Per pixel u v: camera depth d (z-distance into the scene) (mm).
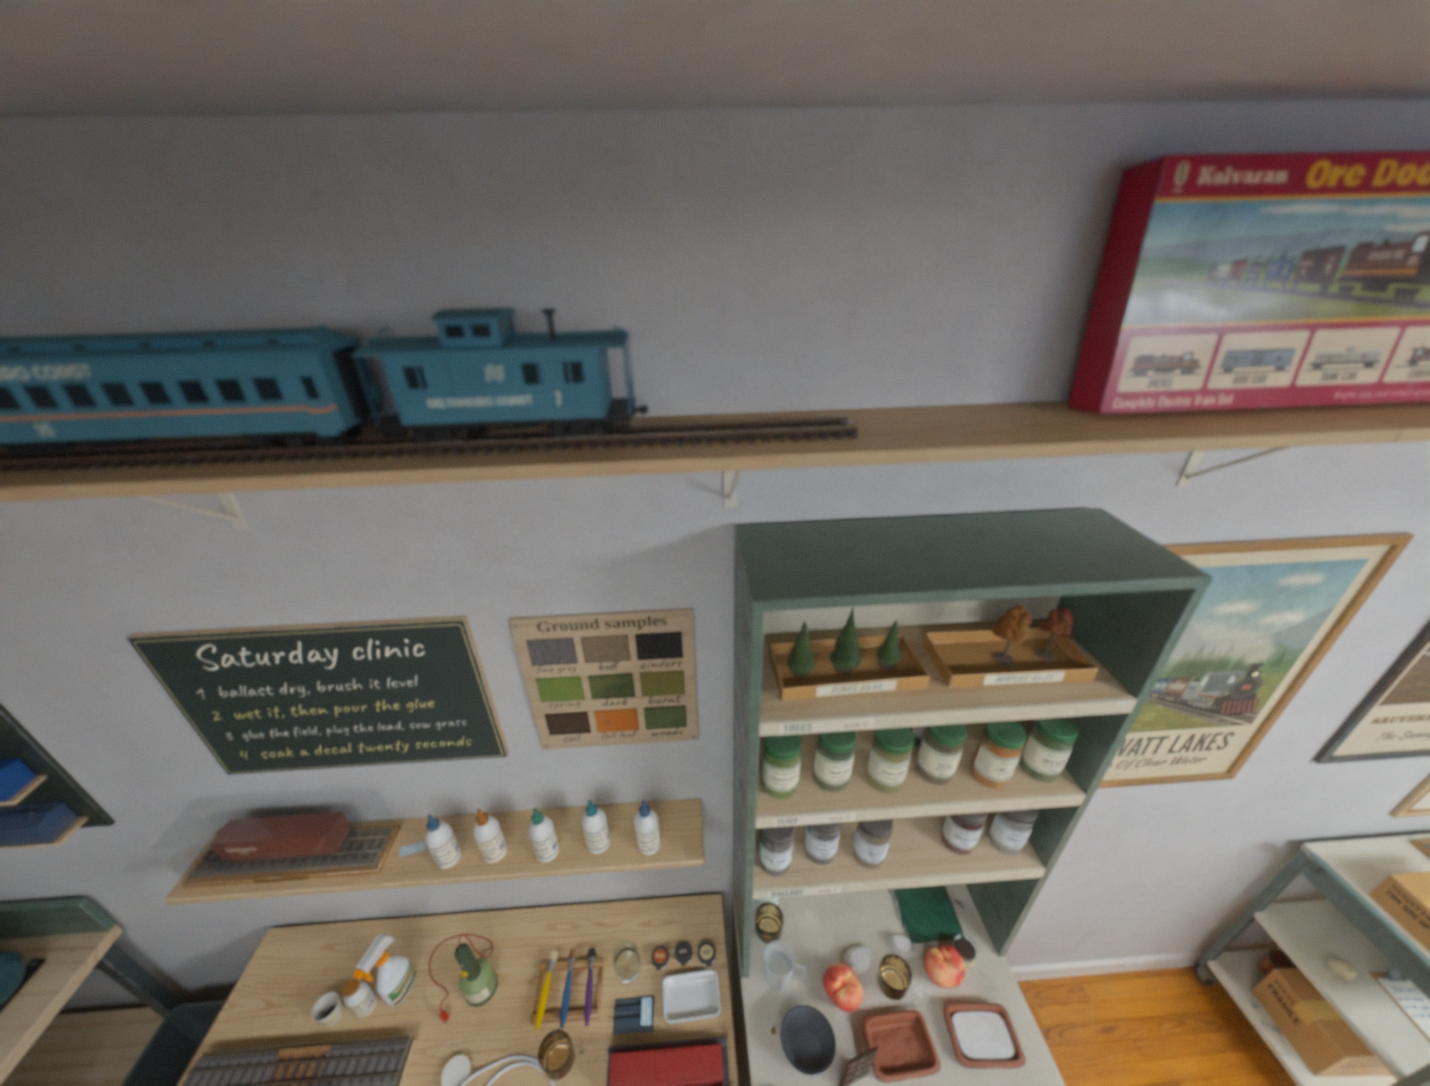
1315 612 1171
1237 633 1189
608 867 1226
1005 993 1314
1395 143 739
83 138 652
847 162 712
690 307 789
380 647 1048
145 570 952
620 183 708
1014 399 891
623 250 747
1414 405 828
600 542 980
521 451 729
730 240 749
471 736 1188
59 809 1208
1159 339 754
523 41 439
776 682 958
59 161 662
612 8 382
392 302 762
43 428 663
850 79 566
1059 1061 1842
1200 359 769
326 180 687
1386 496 1035
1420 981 1381
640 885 1568
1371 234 716
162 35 410
